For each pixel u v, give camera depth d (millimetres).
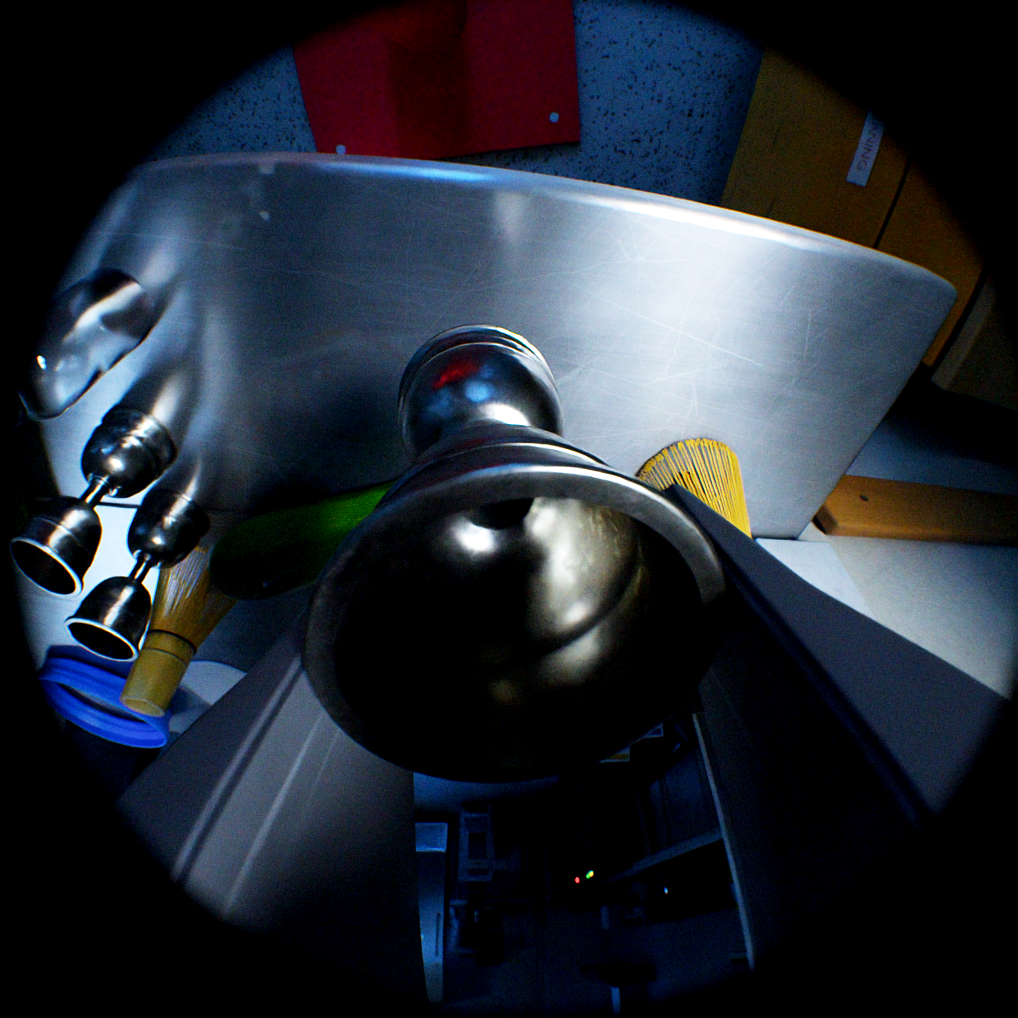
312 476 260
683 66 757
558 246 182
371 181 161
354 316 198
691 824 1711
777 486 282
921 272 193
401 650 59
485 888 4722
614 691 58
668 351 217
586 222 176
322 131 802
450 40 676
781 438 256
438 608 70
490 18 686
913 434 513
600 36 722
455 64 741
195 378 212
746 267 190
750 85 774
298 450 247
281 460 251
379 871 50
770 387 232
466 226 175
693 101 802
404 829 59
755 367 224
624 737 53
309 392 223
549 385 103
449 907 4531
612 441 253
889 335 212
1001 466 502
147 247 168
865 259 187
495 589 78
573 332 208
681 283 194
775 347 217
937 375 420
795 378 229
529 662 67
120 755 1322
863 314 204
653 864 1885
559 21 694
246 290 186
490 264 186
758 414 244
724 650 51
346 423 236
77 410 217
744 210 785
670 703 51
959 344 391
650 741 606
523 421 93
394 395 227
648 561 58
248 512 278
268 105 762
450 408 91
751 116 745
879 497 370
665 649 53
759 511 298
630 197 173
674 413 242
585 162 883
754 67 748
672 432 250
